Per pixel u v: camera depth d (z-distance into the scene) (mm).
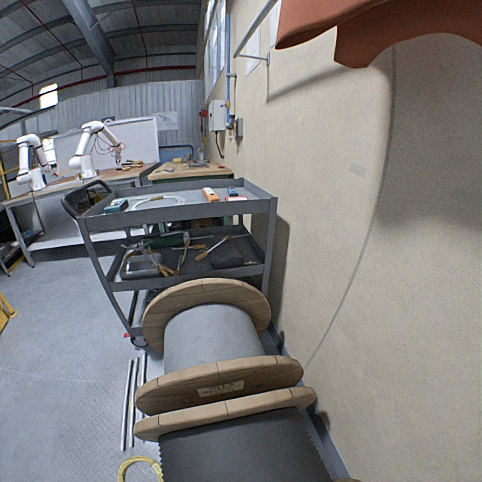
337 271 506
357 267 427
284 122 664
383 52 208
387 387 300
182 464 240
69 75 3719
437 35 95
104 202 780
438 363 194
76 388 652
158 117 3435
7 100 3005
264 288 915
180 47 4419
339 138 418
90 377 735
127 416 602
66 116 2763
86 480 268
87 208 2890
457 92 121
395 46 177
